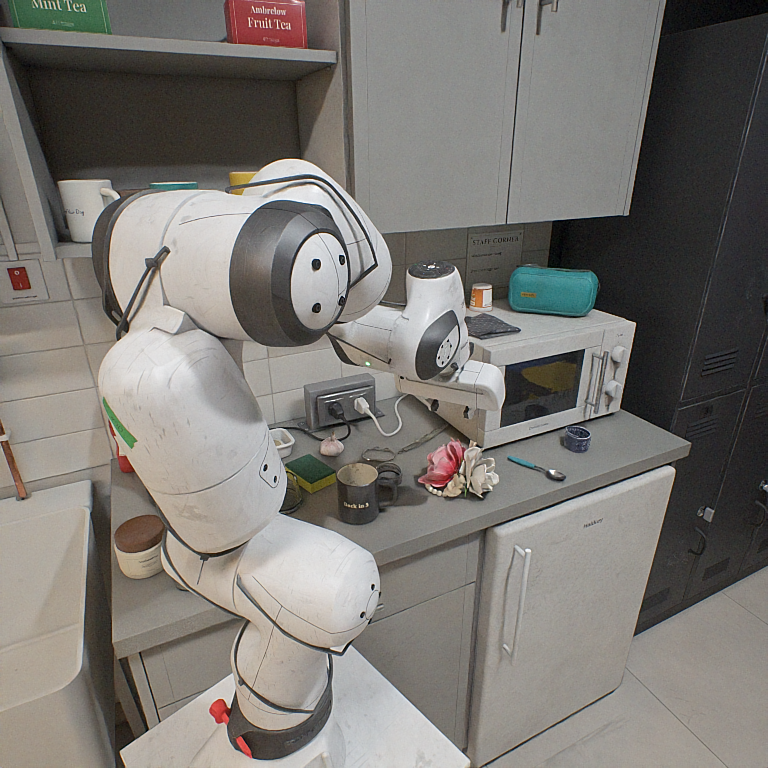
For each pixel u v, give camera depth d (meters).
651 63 1.190
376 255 0.514
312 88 1.066
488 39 1.004
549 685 1.414
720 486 1.667
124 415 0.359
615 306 1.506
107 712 0.975
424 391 0.943
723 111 1.148
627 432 1.355
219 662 0.918
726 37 1.115
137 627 0.810
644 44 1.163
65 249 0.847
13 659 1.159
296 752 0.609
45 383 1.152
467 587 1.151
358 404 1.364
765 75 1.086
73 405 1.194
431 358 0.717
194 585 0.534
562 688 1.454
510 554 1.119
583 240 1.565
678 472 1.521
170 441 0.367
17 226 1.032
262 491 0.437
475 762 1.406
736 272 1.291
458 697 1.299
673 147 1.264
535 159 1.149
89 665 0.861
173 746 0.713
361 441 1.329
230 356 0.407
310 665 0.565
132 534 0.896
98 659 0.962
